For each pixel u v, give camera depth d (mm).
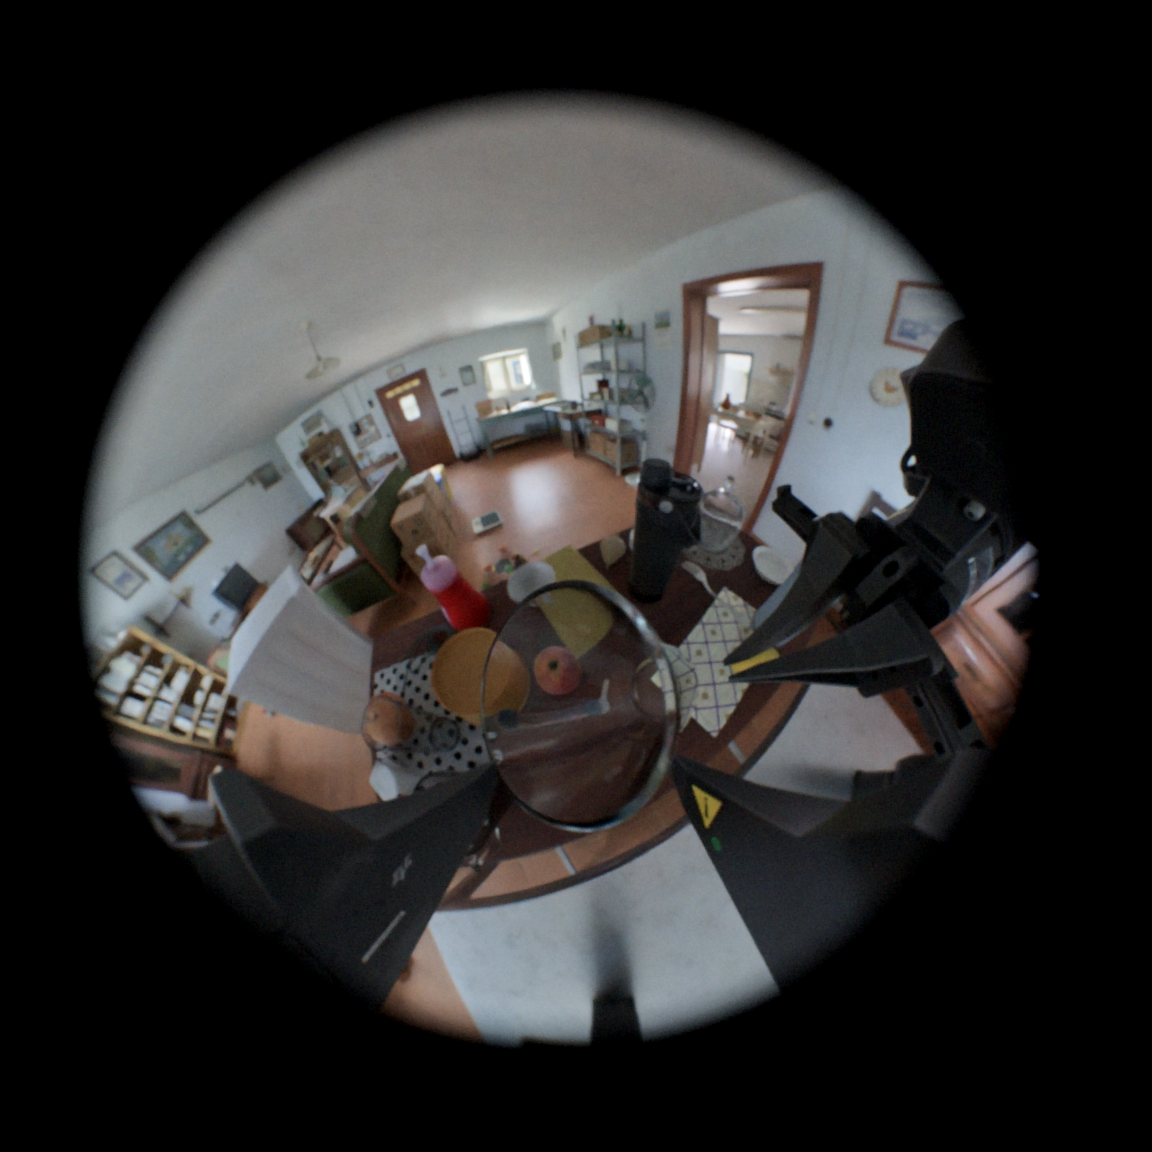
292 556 2355
